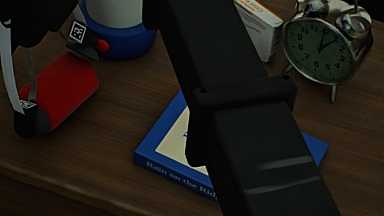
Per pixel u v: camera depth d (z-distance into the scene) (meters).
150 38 0.930
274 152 0.367
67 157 0.833
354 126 0.893
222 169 0.374
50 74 0.838
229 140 0.370
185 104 0.869
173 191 0.814
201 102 0.377
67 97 0.834
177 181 0.818
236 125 0.376
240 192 0.353
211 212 0.800
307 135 0.853
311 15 0.852
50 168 0.822
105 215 0.836
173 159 0.817
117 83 0.910
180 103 0.870
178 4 0.435
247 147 0.368
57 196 0.842
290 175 0.359
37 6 0.643
